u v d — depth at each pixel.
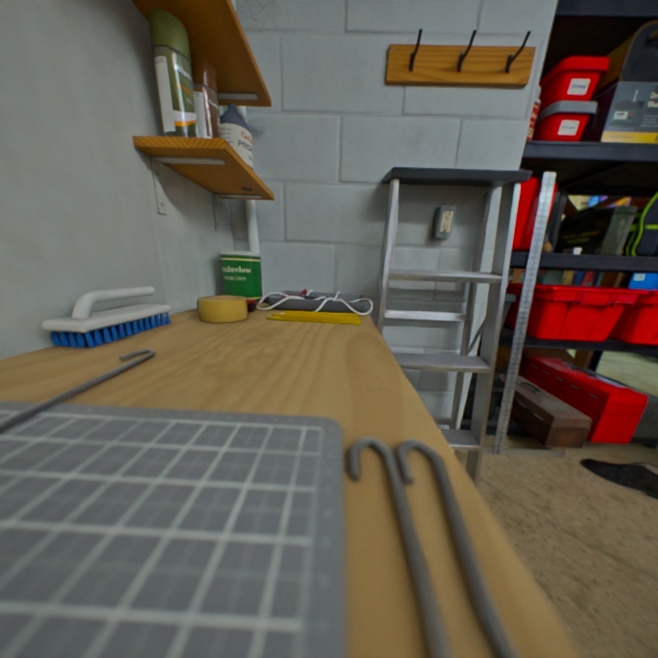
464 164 0.796
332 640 0.076
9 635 0.074
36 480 0.126
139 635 0.075
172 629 0.077
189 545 0.100
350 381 0.258
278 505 0.118
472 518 0.118
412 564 0.095
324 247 0.888
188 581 0.088
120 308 0.413
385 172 0.811
